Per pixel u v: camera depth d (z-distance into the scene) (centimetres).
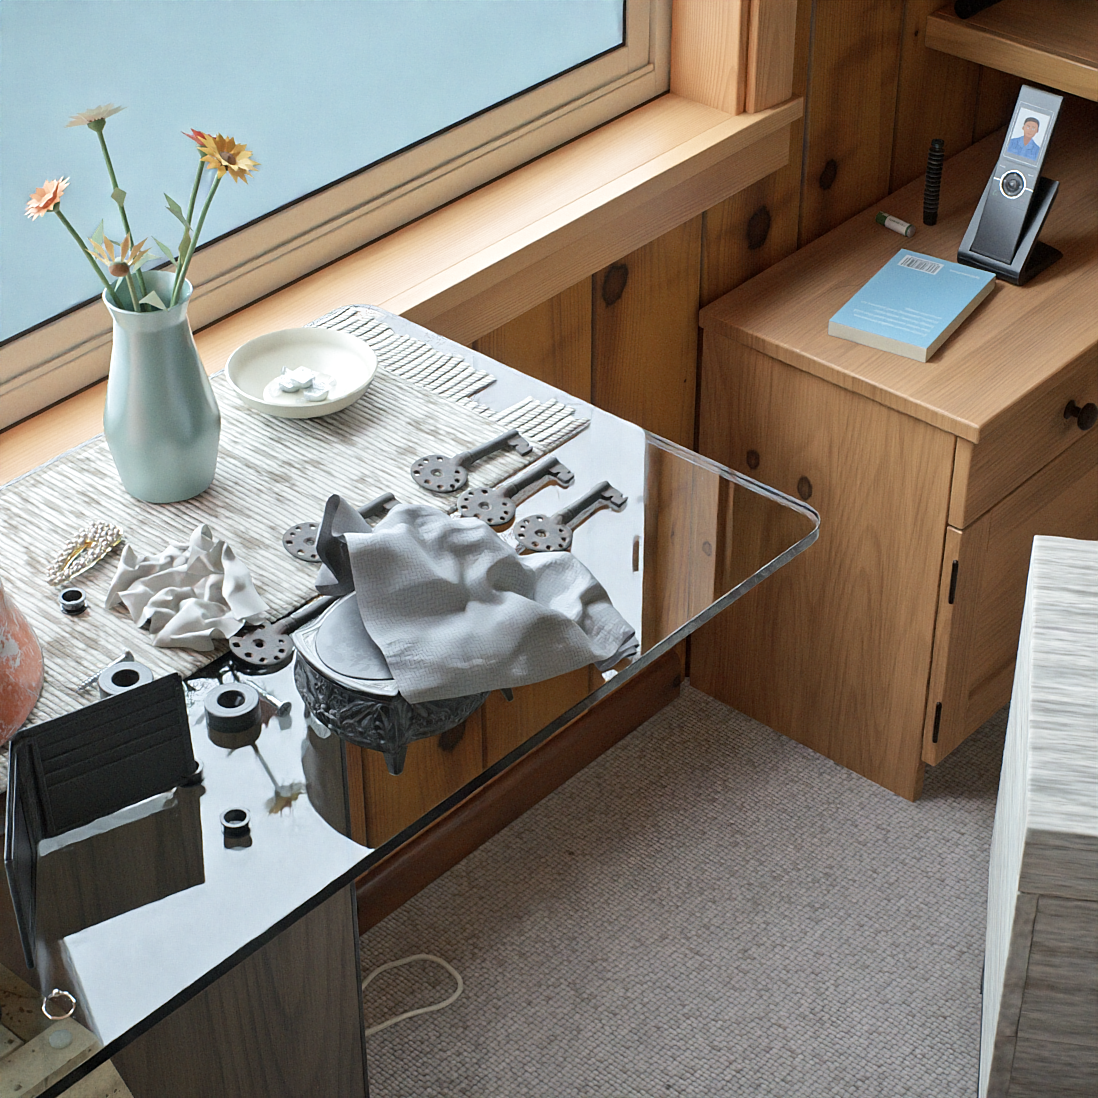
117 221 206.1
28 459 199.7
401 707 157.7
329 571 166.9
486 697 163.6
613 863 265.1
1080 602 210.4
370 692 156.5
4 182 194.9
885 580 260.1
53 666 169.7
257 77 212.1
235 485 188.1
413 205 233.1
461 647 159.2
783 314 258.8
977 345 253.4
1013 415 245.4
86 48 196.0
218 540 182.1
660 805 272.8
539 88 242.4
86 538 180.7
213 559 173.9
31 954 145.1
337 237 226.5
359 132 225.0
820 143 267.3
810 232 273.0
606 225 240.2
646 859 265.6
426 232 231.7
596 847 267.2
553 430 194.4
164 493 184.7
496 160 240.1
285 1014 190.7
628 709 280.7
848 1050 242.7
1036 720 197.4
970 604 258.5
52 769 152.7
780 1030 244.9
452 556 164.4
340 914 191.1
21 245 198.9
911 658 262.7
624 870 264.2
